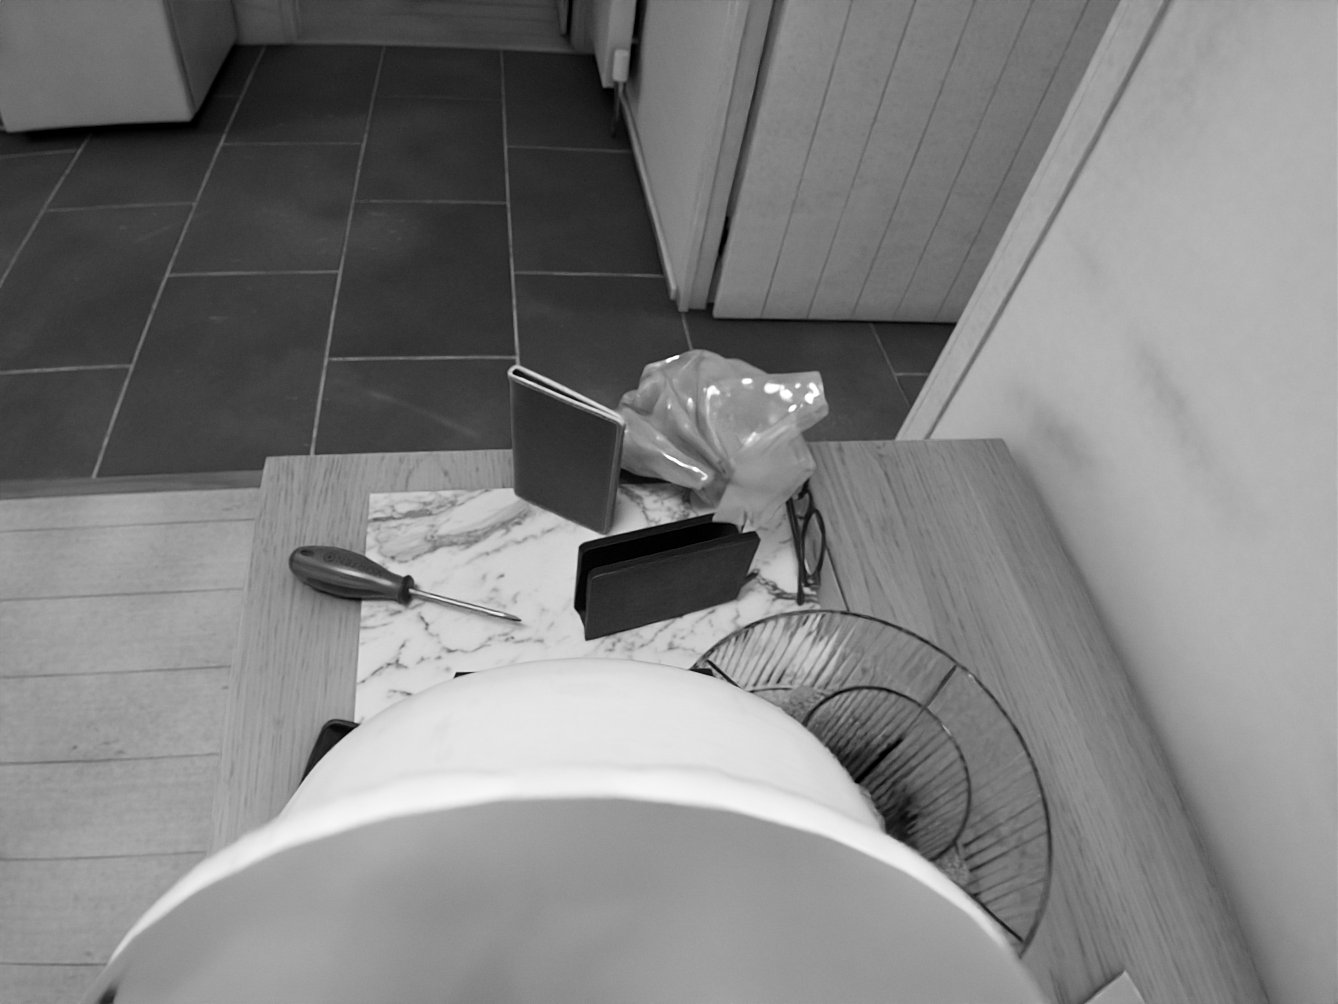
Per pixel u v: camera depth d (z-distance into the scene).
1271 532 0.425
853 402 1.761
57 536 1.243
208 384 1.494
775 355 1.815
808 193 1.615
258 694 0.421
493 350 1.675
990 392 0.690
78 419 1.393
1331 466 0.385
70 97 1.836
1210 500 0.467
